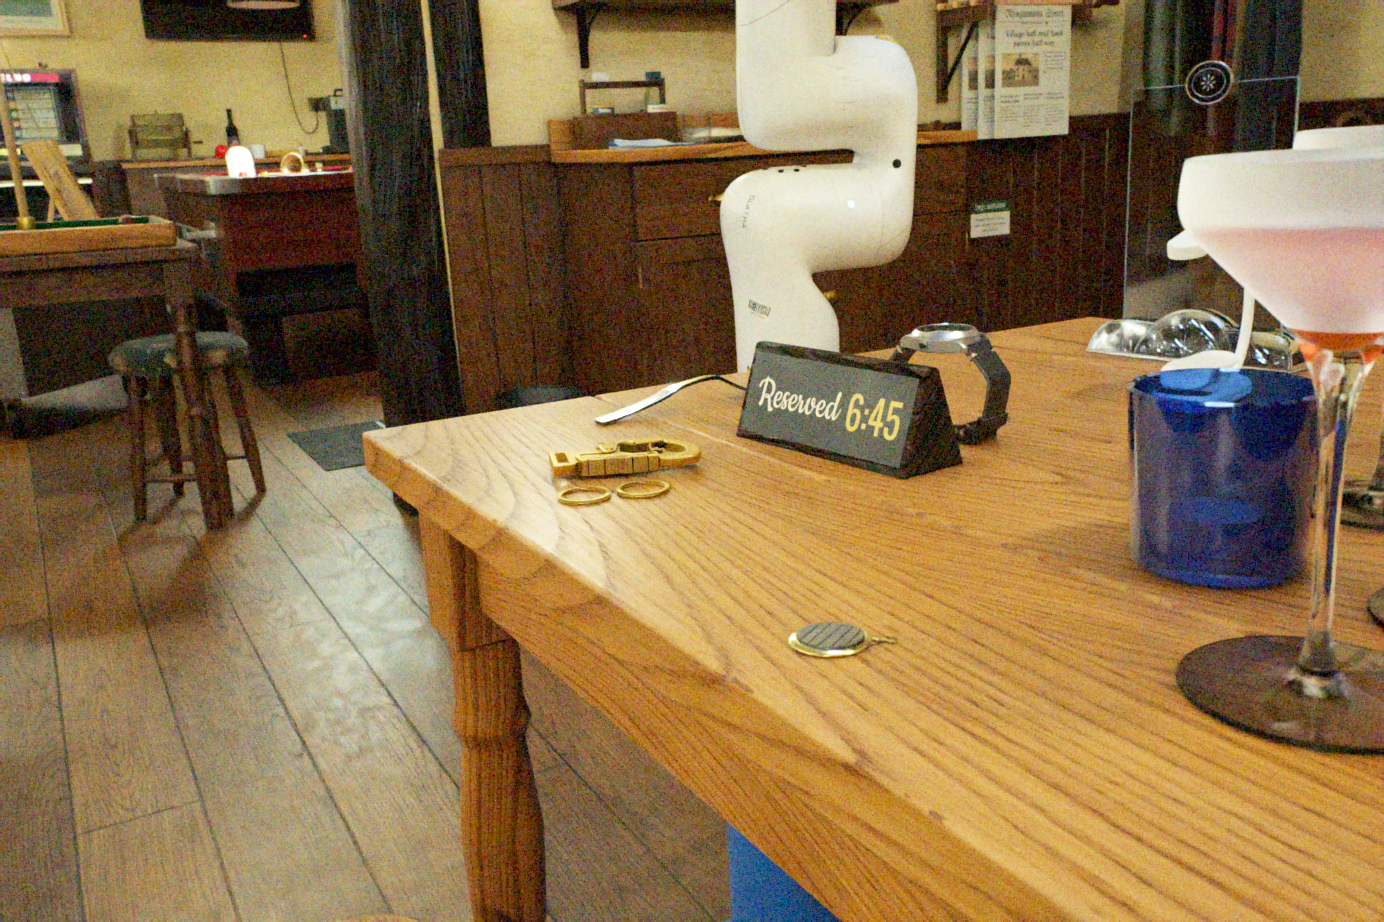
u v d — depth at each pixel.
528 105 3.196
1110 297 4.325
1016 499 0.634
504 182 3.205
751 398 0.786
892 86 1.064
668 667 0.488
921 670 0.442
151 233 3.029
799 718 0.411
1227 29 3.761
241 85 7.960
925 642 0.465
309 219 5.079
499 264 3.239
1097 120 4.127
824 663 0.451
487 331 3.257
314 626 2.528
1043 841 0.335
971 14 3.625
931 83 3.790
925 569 0.541
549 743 1.986
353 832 1.762
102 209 7.721
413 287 3.132
